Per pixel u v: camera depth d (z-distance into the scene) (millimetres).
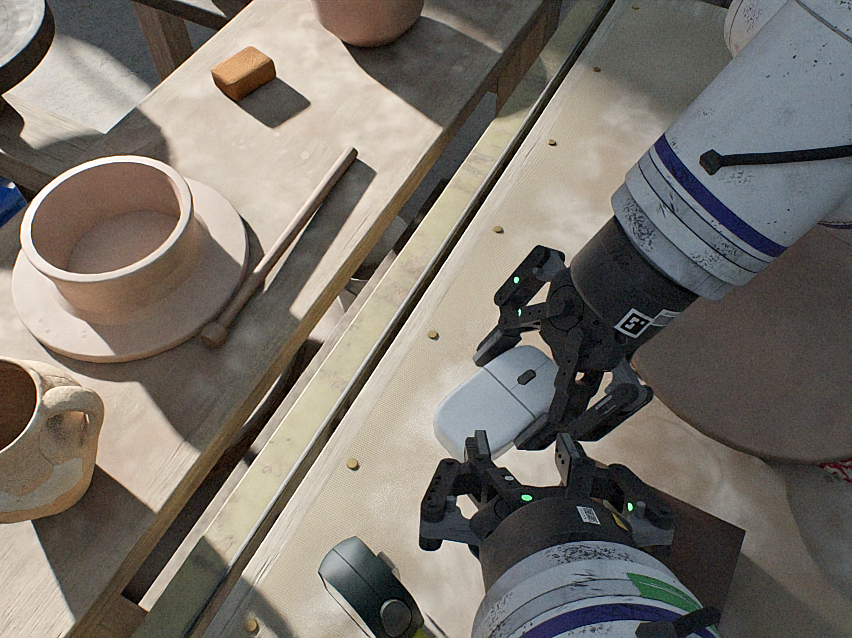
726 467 604
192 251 734
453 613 542
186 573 570
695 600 273
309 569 560
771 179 376
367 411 636
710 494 592
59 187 732
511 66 1191
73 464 547
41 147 924
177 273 720
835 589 550
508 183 786
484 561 342
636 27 934
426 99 918
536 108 867
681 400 549
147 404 683
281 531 578
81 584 592
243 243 773
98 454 655
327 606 545
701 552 534
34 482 526
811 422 539
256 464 620
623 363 469
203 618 554
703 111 398
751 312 593
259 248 786
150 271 680
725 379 559
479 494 424
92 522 621
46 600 585
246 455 1153
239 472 1138
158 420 673
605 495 423
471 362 661
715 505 587
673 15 948
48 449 531
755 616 540
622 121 837
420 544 377
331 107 910
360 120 897
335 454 614
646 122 836
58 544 610
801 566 560
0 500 519
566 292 501
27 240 689
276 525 581
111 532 616
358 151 867
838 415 542
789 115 363
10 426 623
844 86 349
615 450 613
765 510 584
